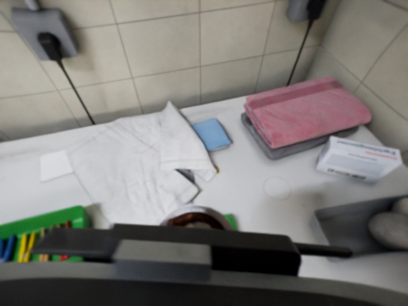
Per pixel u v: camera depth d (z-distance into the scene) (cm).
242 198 51.6
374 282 42.6
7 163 57.9
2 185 54.5
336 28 70.1
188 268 5.7
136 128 63.5
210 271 5.7
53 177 55.0
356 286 6.2
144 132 62.6
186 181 51.1
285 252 6.4
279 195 51.9
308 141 55.6
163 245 6.1
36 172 56.3
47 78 62.5
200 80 75.5
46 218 46.2
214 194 52.2
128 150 59.5
